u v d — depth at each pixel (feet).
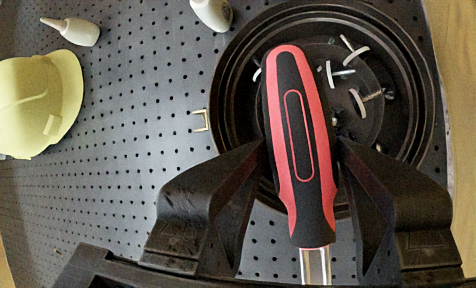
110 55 1.322
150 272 0.221
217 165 0.334
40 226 1.732
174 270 0.218
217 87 0.850
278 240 1.012
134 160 1.265
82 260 0.238
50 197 1.621
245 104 1.029
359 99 0.678
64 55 1.413
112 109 1.308
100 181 1.377
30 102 1.186
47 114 1.303
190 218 0.256
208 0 0.816
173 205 0.260
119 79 1.285
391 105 0.824
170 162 1.181
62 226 1.586
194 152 1.130
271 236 1.022
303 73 0.403
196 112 0.817
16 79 1.099
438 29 0.677
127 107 1.265
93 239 1.450
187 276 0.217
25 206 1.821
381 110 0.712
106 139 1.337
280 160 0.417
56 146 1.544
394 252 0.196
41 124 1.293
